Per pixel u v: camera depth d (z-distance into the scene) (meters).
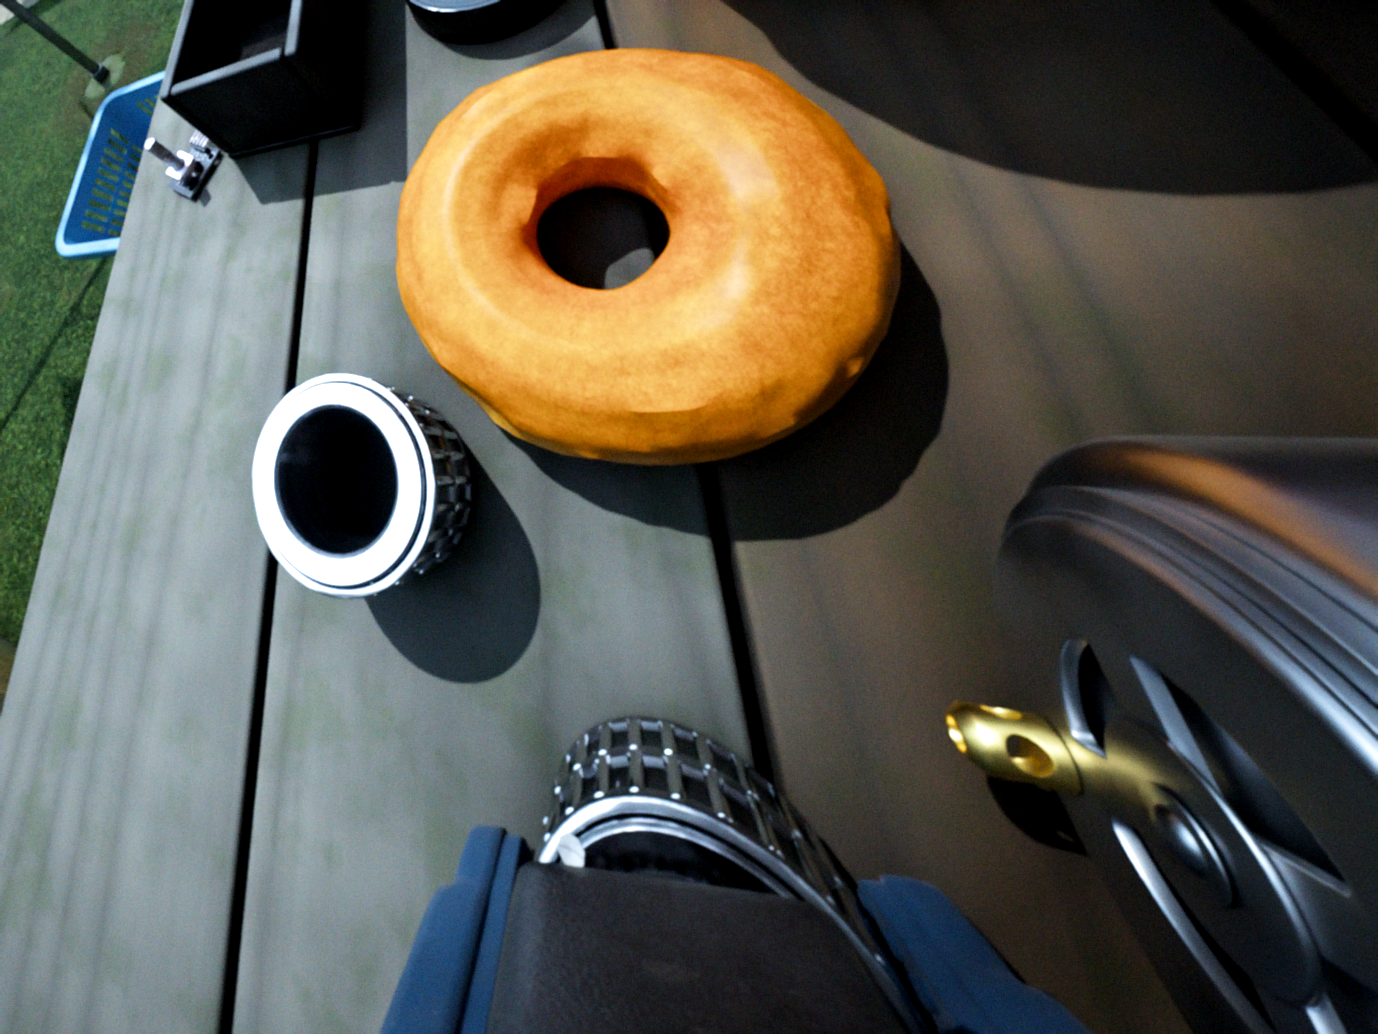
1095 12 0.101
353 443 0.149
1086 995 0.060
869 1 0.125
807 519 0.094
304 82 0.180
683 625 0.097
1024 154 0.098
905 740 0.076
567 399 0.097
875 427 0.094
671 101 0.109
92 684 0.157
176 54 0.205
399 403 0.113
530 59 0.174
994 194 0.098
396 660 0.119
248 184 0.222
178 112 0.204
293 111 0.194
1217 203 0.082
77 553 0.184
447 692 0.111
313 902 0.106
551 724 0.100
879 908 0.063
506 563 0.117
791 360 0.081
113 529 0.180
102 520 0.184
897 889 0.064
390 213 0.177
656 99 0.111
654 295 0.099
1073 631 0.054
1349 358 0.069
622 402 0.092
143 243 0.242
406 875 0.101
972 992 0.050
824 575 0.089
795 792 0.080
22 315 1.766
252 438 0.167
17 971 0.130
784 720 0.084
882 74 0.118
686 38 0.148
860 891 0.067
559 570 0.111
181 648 0.148
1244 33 0.088
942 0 0.117
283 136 0.211
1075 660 0.055
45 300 1.730
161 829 0.128
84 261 1.705
